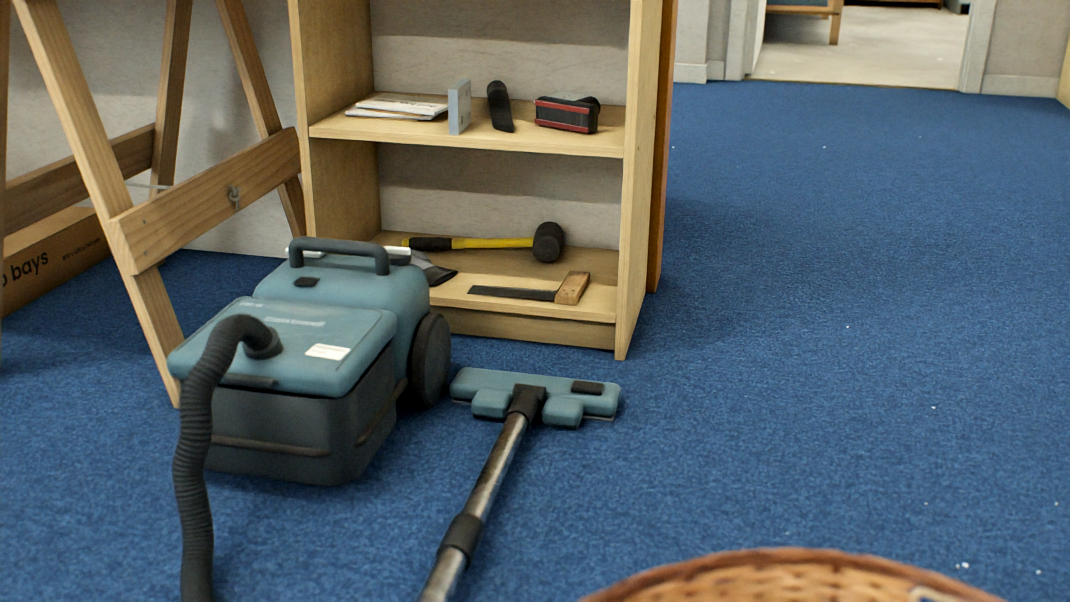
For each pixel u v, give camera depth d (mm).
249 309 1445
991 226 2473
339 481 1346
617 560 1256
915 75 4316
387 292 1489
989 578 1234
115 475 1415
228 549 1266
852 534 1312
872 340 1859
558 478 1423
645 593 799
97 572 1221
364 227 2026
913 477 1439
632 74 1571
